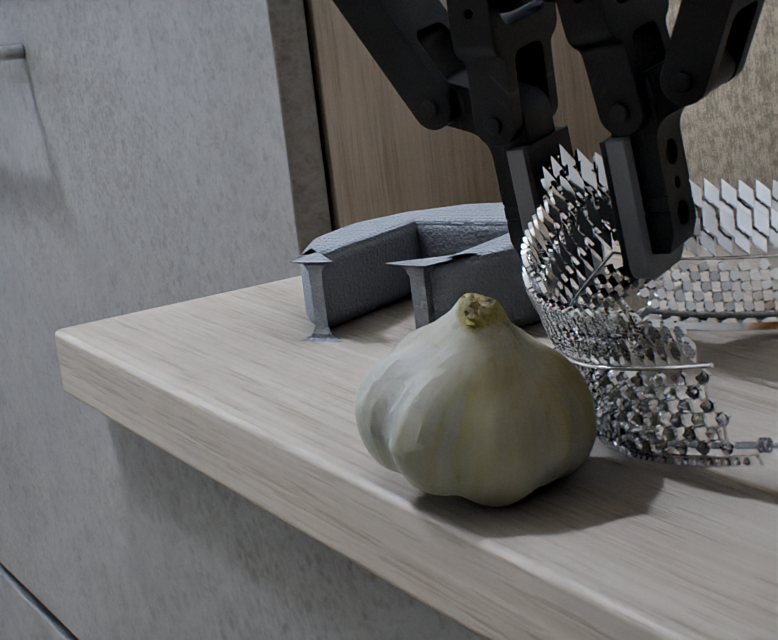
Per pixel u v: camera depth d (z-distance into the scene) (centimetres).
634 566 30.2
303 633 44.8
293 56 66.3
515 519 33.3
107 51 83.2
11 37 97.6
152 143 80.0
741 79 54.9
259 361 48.5
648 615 28.1
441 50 46.2
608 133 73.4
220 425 43.9
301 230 67.3
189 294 79.5
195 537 51.1
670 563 30.1
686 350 33.2
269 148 68.0
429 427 32.9
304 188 67.1
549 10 44.5
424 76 44.4
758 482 33.7
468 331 33.8
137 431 50.2
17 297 107.6
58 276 98.4
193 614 52.7
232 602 49.3
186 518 51.5
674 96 40.5
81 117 88.9
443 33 45.9
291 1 66.0
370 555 37.1
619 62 41.0
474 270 47.7
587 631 29.5
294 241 67.6
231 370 47.9
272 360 48.5
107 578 101.6
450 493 33.5
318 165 67.3
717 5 39.1
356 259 51.9
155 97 78.5
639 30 42.6
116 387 51.3
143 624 57.8
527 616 31.3
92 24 84.4
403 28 44.5
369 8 44.6
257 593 47.3
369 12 44.7
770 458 35.0
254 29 67.1
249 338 51.5
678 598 28.6
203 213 75.9
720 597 28.4
